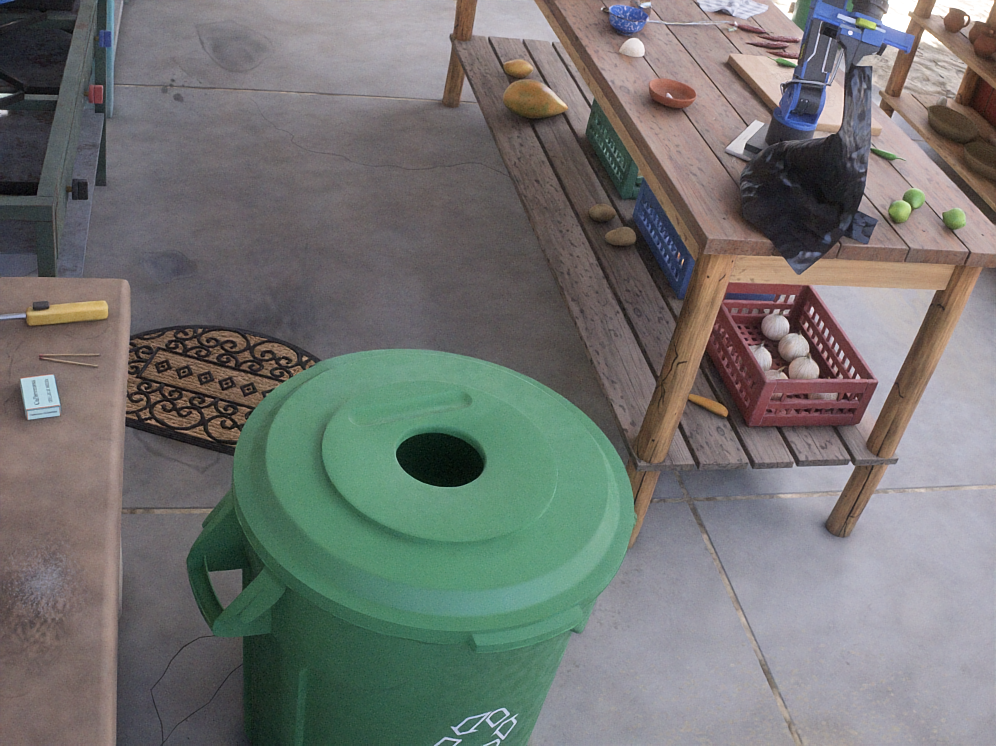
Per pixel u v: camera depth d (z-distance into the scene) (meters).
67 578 1.415
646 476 2.514
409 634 1.475
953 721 2.387
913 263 2.316
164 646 2.214
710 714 2.311
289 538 1.534
